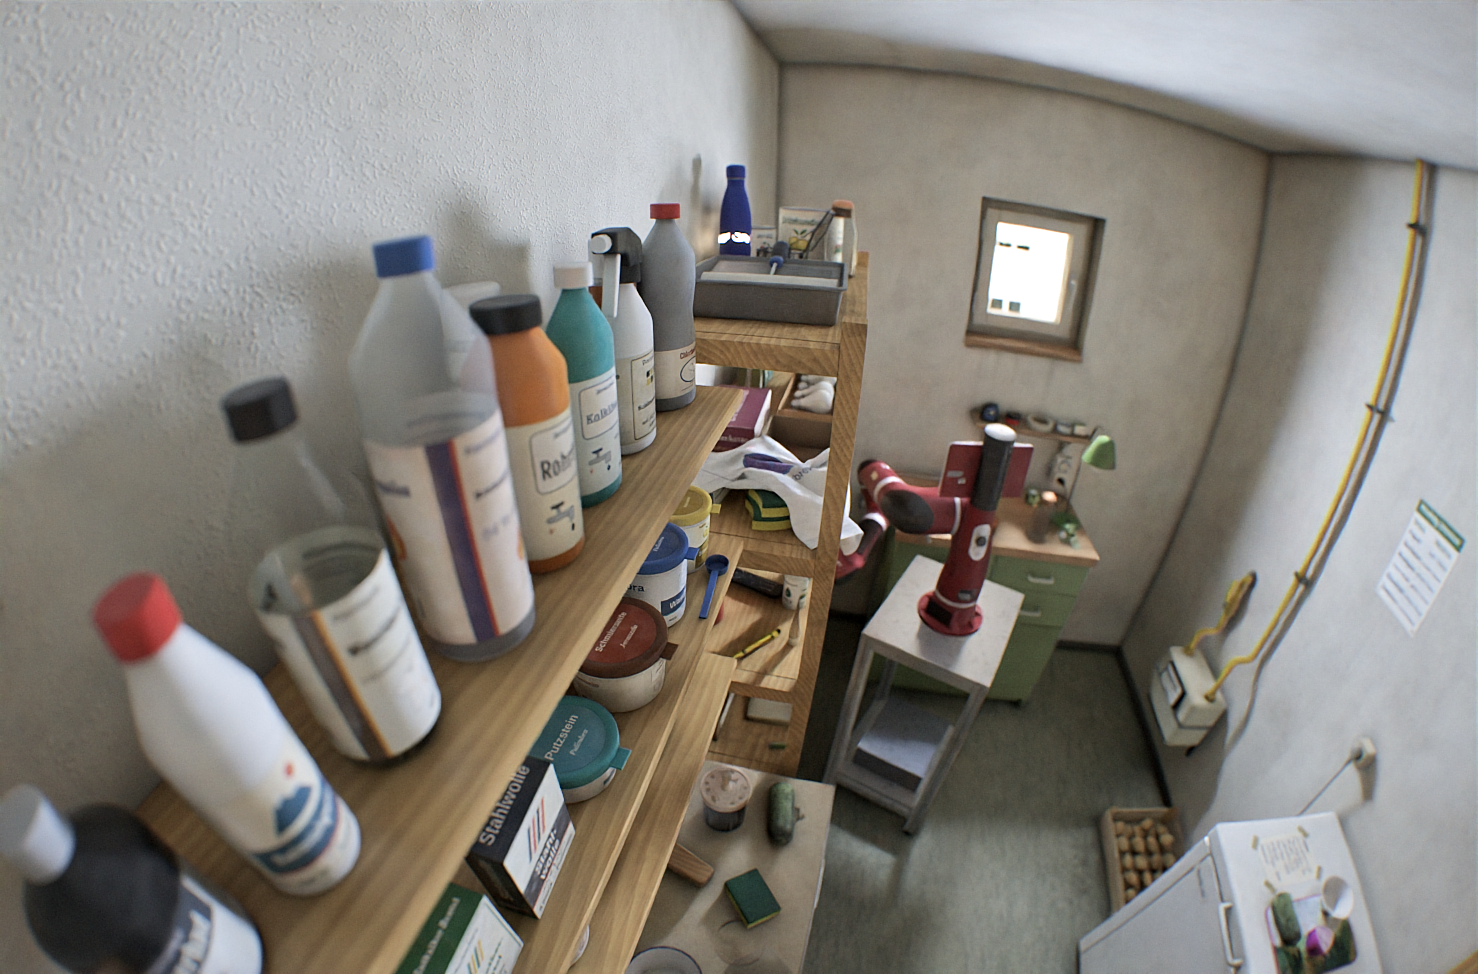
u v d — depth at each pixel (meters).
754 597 1.341
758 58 1.460
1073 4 0.773
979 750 2.094
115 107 0.157
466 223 0.471
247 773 0.161
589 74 0.613
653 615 0.639
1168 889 0.971
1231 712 1.445
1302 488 1.267
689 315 0.686
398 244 0.244
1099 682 2.334
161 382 0.232
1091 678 2.364
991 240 1.947
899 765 1.814
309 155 0.294
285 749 0.185
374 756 0.258
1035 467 2.215
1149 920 0.982
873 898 1.586
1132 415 1.976
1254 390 1.576
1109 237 1.708
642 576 0.675
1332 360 1.116
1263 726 1.244
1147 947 0.931
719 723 1.328
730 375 1.641
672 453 0.612
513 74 0.476
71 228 0.157
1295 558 1.266
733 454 1.101
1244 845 0.806
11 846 0.073
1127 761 1.913
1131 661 2.313
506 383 0.354
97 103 0.146
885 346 2.182
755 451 1.094
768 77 1.629
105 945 0.084
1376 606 0.853
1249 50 0.625
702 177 1.122
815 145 1.893
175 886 0.127
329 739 0.260
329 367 0.356
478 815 0.257
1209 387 1.802
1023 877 1.565
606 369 0.477
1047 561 1.875
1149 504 2.110
